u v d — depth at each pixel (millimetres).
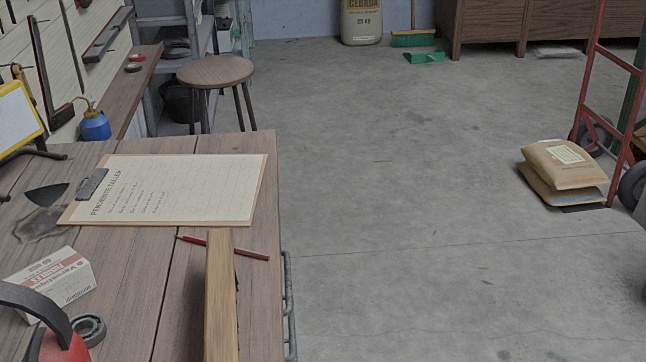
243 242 879
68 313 759
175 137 1175
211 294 684
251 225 915
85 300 780
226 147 1133
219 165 1065
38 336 596
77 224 923
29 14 1442
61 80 1636
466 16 3803
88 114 1685
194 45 2564
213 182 1016
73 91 1727
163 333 726
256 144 1140
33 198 993
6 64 1211
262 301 771
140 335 724
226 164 1068
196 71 2291
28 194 1004
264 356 692
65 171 1071
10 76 1323
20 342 716
